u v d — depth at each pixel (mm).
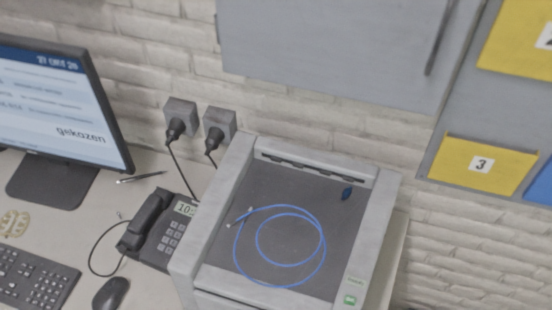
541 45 724
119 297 1083
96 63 1095
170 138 1096
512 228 1152
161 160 1283
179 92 1097
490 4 715
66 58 849
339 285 888
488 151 929
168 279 1129
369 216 910
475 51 784
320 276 897
